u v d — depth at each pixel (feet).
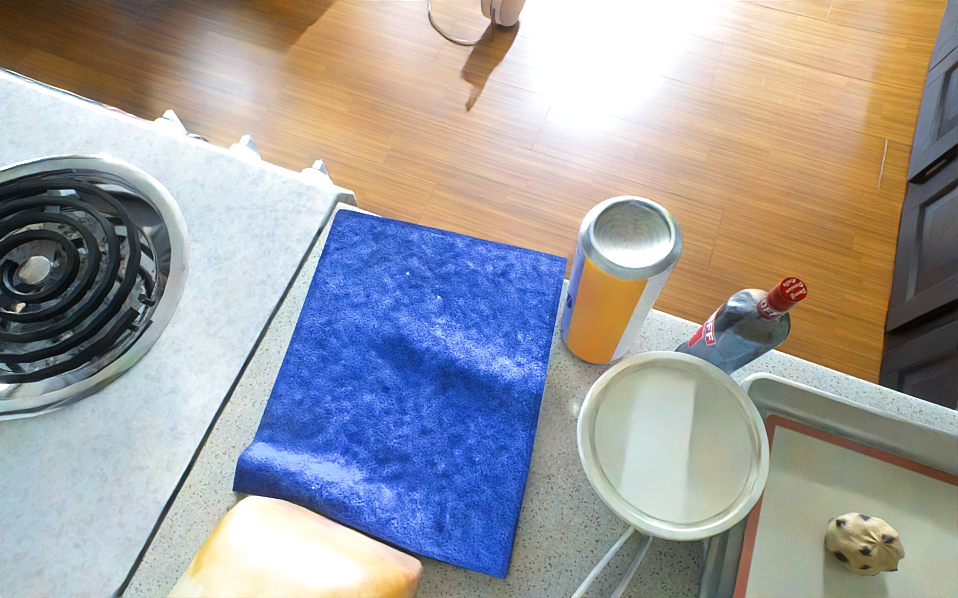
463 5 6.091
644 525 1.167
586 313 1.269
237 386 1.513
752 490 1.195
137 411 1.488
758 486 1.195
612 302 1.166
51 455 1.447
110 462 1.441
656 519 1.185
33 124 1.826
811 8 6.072
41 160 1.766
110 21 6.002
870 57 5.823
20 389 1.574
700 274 4.945
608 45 5.888
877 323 4.780
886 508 1.388
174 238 1.668
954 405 3.408
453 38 5.897
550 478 1.428
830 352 4.688
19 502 1.408
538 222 5.134
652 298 1.182
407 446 1.435
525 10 6.065
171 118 2.026
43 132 1.811
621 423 1.255
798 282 1.065
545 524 1.389
